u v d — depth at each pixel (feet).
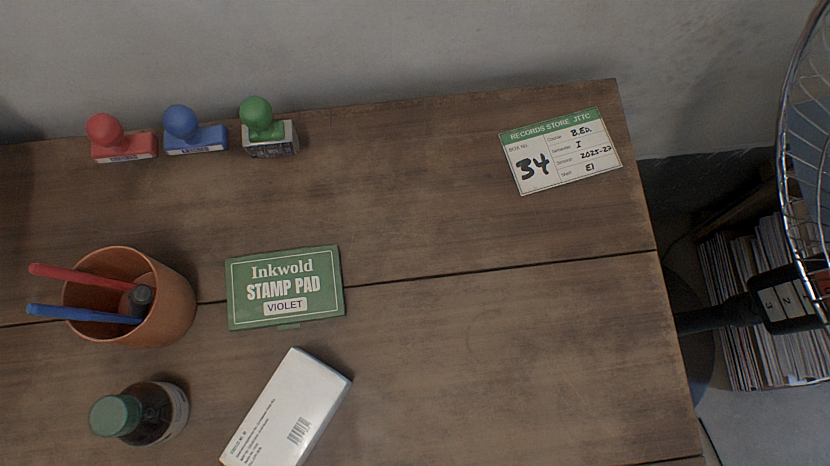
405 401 1.851
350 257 1.976
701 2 1.879
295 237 1.995
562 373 1.874
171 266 1.967
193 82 1.980
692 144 3.133
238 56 1.867
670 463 1.800
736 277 4.058
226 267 1.915
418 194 2.037
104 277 1.696
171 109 1.642
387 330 1.911
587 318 1.921
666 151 3.191
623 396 1.855
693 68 2.306
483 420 1.835
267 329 1.911
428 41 1.915
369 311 1.927
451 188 2.042
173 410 1.696
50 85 1.889
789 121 1.613
